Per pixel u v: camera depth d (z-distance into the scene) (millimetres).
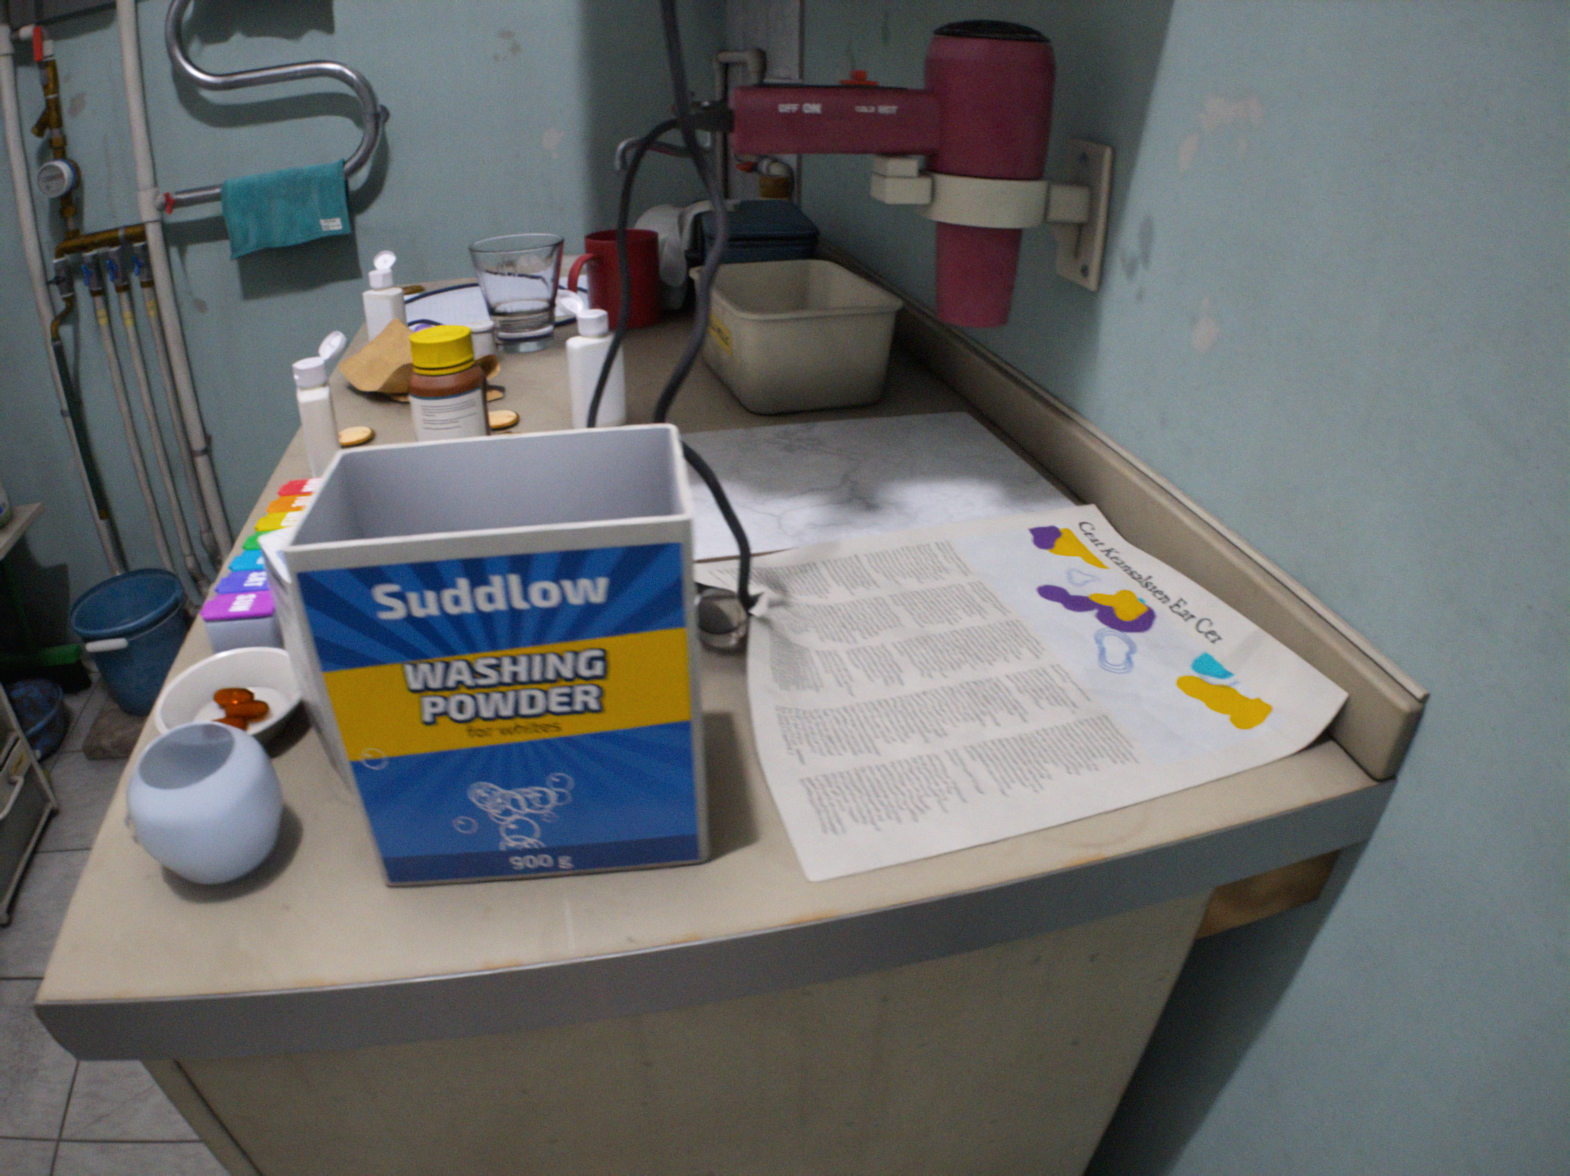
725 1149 448
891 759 428
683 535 298
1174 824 391
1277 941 507
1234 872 407
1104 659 496
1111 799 404
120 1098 1059
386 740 316
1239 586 500
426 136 1636
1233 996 551
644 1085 401
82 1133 998
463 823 340
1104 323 628
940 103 549
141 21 1367
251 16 1430
